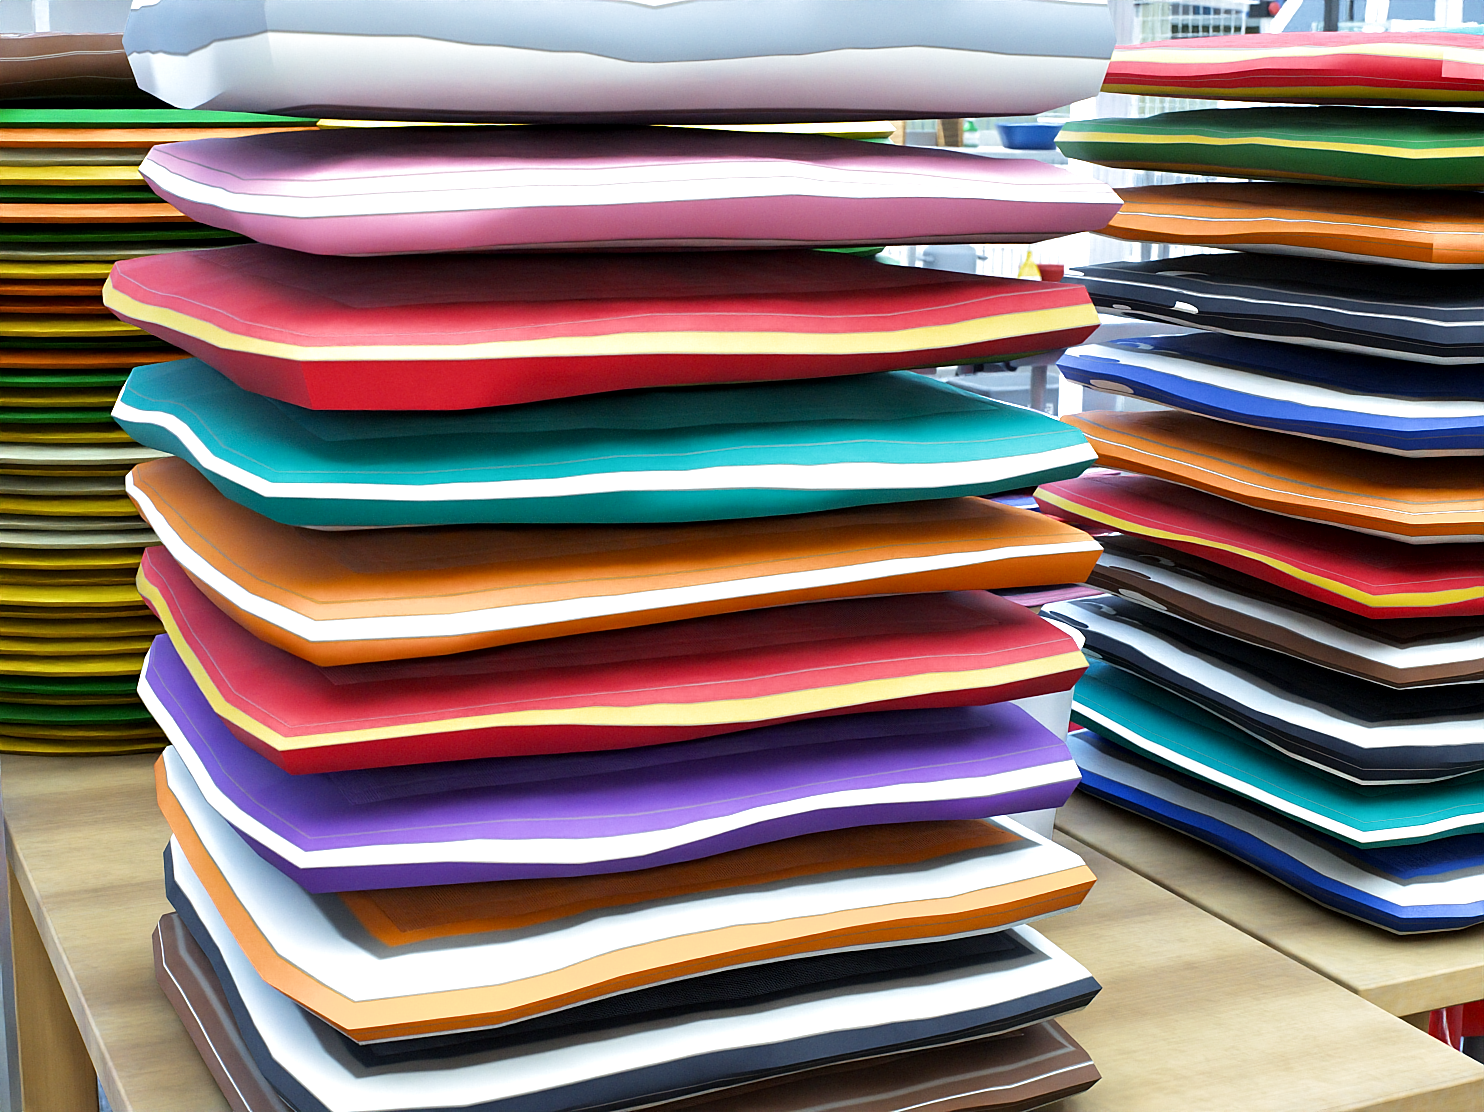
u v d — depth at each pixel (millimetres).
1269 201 990
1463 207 920
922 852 727
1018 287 685
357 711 623
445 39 587
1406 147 868
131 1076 773
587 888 682
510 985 637
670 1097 677
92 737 1132
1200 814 1033
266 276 688
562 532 671
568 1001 648
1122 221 1039
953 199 646
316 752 614
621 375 617
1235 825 1013
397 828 631
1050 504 1124
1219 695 1005
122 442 1114
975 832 744
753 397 689
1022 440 680
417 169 596
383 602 613
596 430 647
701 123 680
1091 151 1065
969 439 672
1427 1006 907
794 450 648
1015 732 726
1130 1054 802
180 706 763
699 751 693
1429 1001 907
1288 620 970
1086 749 1129
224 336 619
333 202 585
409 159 610
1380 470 948
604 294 643
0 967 640
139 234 1084
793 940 678
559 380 608
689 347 622
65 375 1096
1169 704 1076
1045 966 738
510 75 596
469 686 642
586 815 648
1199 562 1067
